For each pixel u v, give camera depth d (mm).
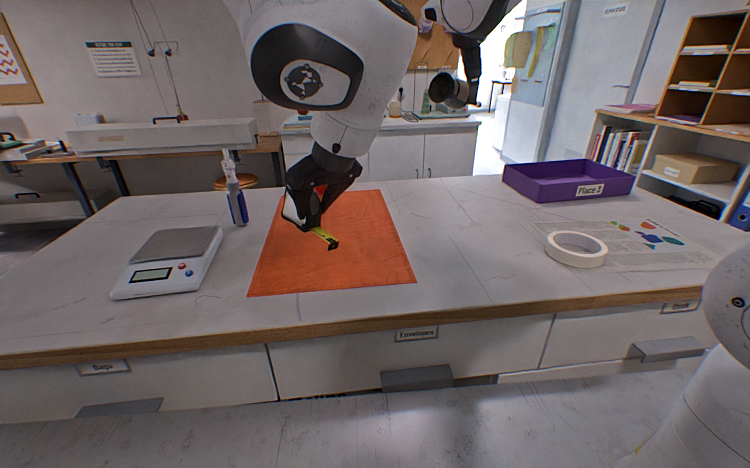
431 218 806
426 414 474
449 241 704
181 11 2234
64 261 665
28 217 2478
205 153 2135
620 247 666
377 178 2344
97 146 2020
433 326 545
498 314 532
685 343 623
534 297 536
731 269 197
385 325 514
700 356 676
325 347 538
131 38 2270
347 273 606
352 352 551
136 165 2660
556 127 3381
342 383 584
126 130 1998
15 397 509
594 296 540
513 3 426
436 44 2485
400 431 454
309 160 462
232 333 485
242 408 489
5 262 2344
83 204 2242
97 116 2363
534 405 483
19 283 601
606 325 596
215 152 2139
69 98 2391
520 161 3945
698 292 565
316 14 300
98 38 2249
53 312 528
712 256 630
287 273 610
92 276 616
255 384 559
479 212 831
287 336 500
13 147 2044
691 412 294
